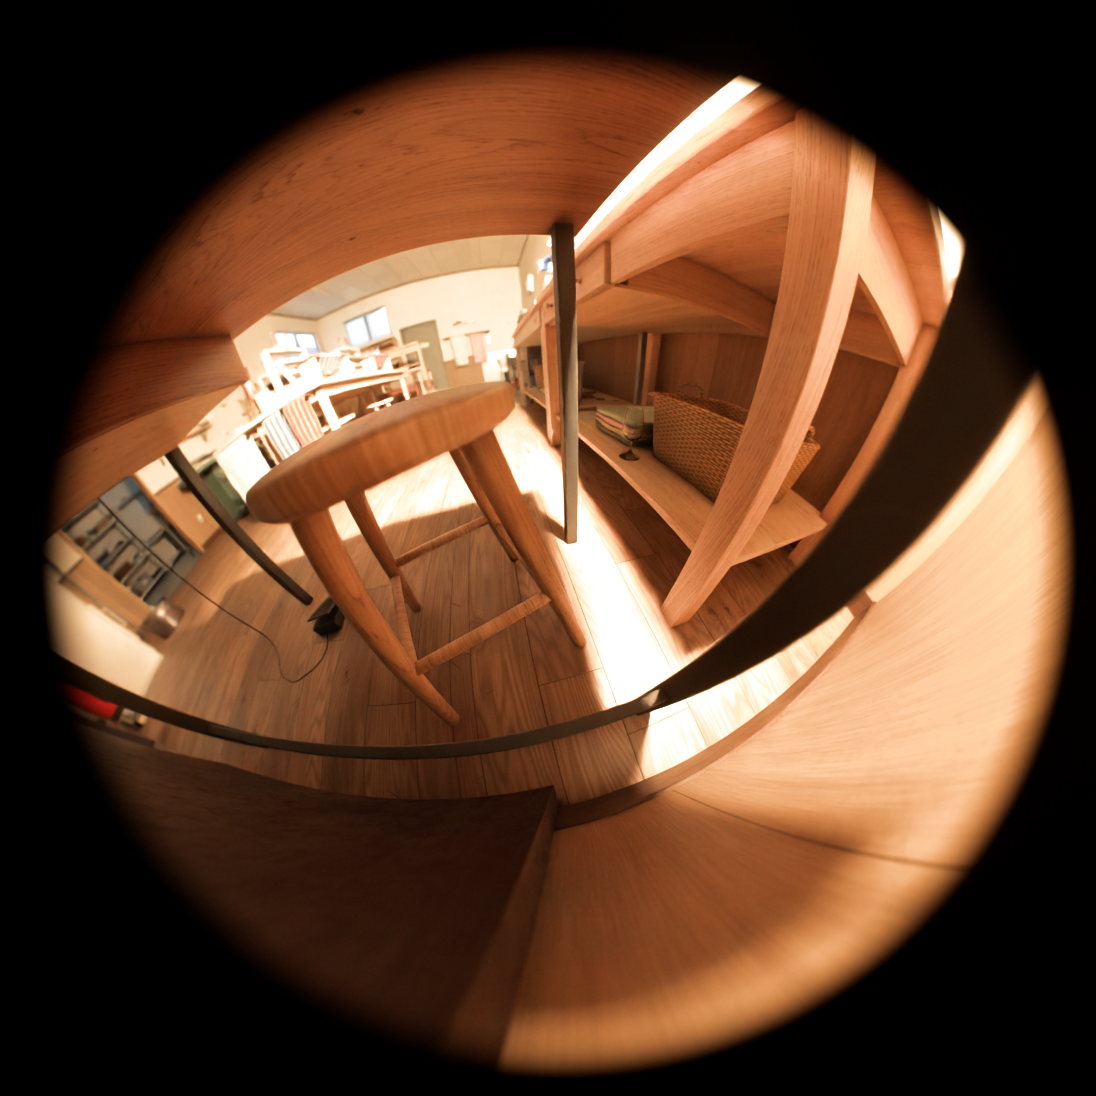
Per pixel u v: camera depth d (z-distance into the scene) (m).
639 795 0.218
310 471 0.077
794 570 0.082
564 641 0.468
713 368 0.706
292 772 0.210
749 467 0.210
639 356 1.027
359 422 0.191
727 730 0.309
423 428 0.105
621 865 0.092
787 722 0.204
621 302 0.406
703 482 0.484
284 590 0.579
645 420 0.671
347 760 0.267
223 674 0.301
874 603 0.329
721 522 0.279
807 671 0.335
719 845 0.074
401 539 0.733
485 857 0.080
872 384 0.204
